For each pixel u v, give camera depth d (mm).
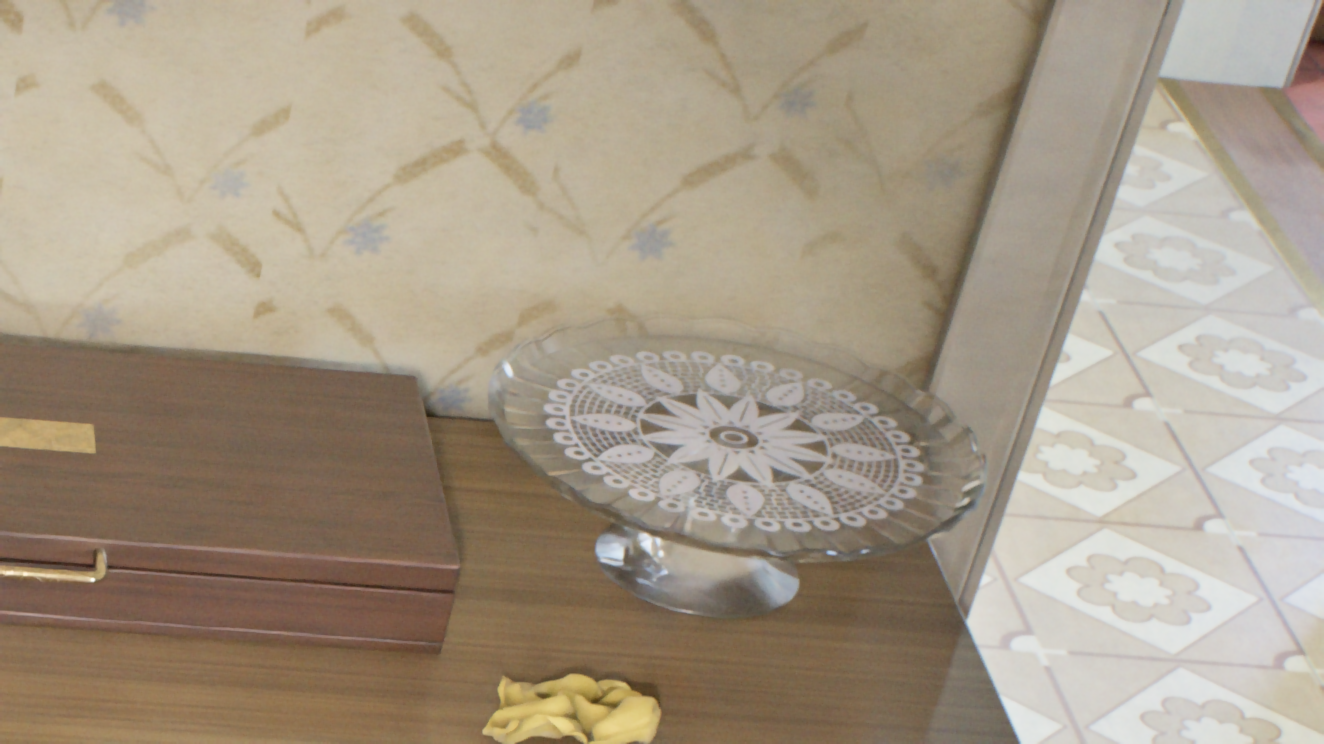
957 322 2295
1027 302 2288
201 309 2288
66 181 2225
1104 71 2185
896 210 2260
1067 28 2164
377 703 2021
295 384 2196
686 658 2101
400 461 2128
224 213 2244
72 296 2278
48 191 2229
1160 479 4126
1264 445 4231
